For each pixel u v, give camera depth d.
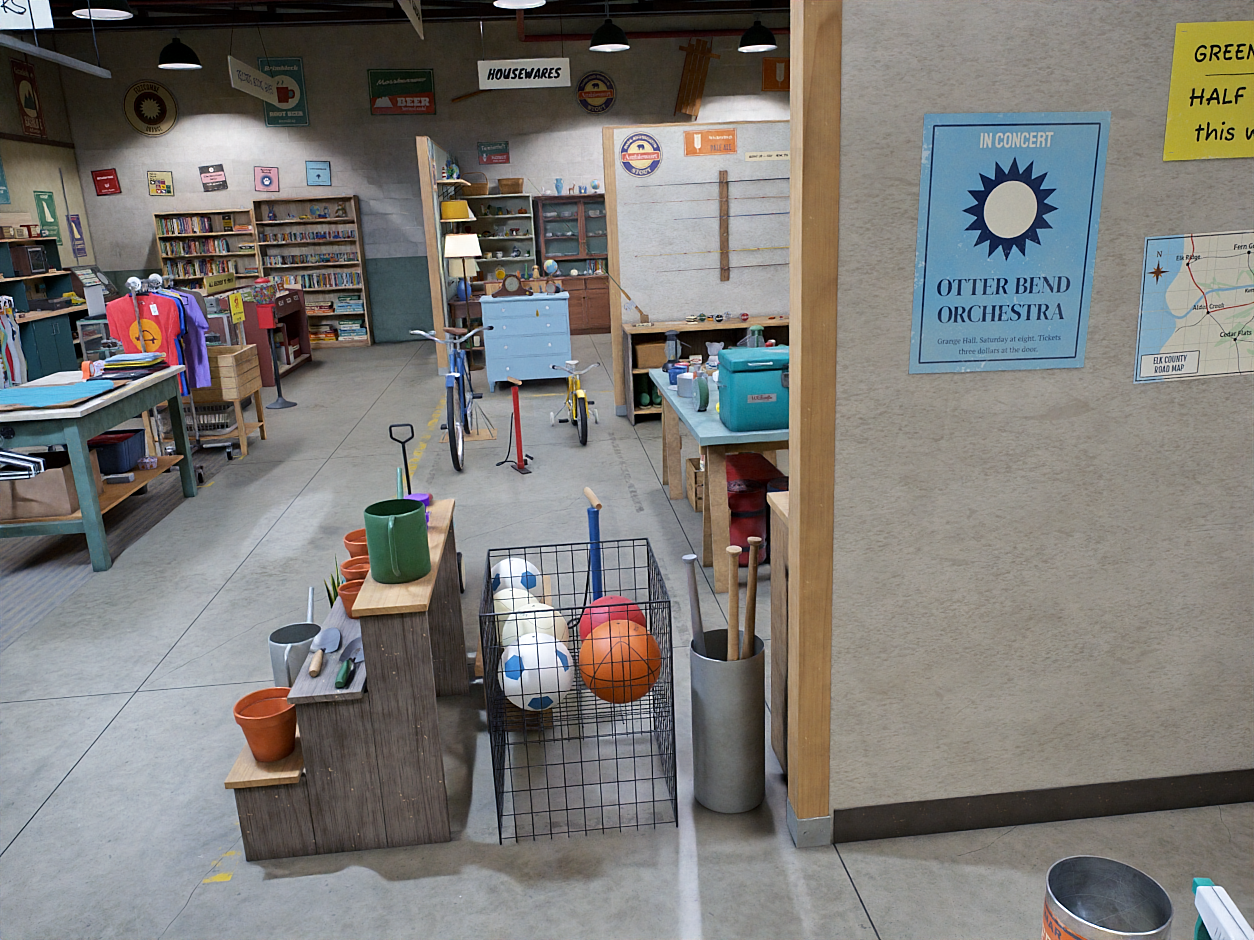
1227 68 2.202
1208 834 2.631
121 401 5.384
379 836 2.716
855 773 2.613
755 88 13.596
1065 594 2.528
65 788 3.094
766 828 2.740
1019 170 2.218
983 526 2.452
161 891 2.592
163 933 2.437
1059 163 2.223
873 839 2.670
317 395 9.951
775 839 2.691
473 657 3.884
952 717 2.595
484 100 13.296
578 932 2.377
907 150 2.183
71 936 2.441
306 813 2.675
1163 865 2.519
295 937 2.403
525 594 3.255
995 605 2.516
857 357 2.301
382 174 13.425
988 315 2.304
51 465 5.406
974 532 2.454
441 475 6.647
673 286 8.072
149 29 11.744
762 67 13.525
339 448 7.576
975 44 2.135
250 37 12.809
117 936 2.433
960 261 2.262
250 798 2.646
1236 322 2.369
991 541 2.466
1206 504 2.497
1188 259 2.314
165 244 13.136
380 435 7.969
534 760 3.133
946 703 2.581
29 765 3.238
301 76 12.988
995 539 2.465
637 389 8.085
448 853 2.694
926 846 2.634
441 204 11.163
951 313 2.293
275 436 8.110
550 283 9.528
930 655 2.538
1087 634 2.566
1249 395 2.426
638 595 4.432
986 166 2.208
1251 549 2.545
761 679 2.749
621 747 3.186
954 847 2.625
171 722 3.479
